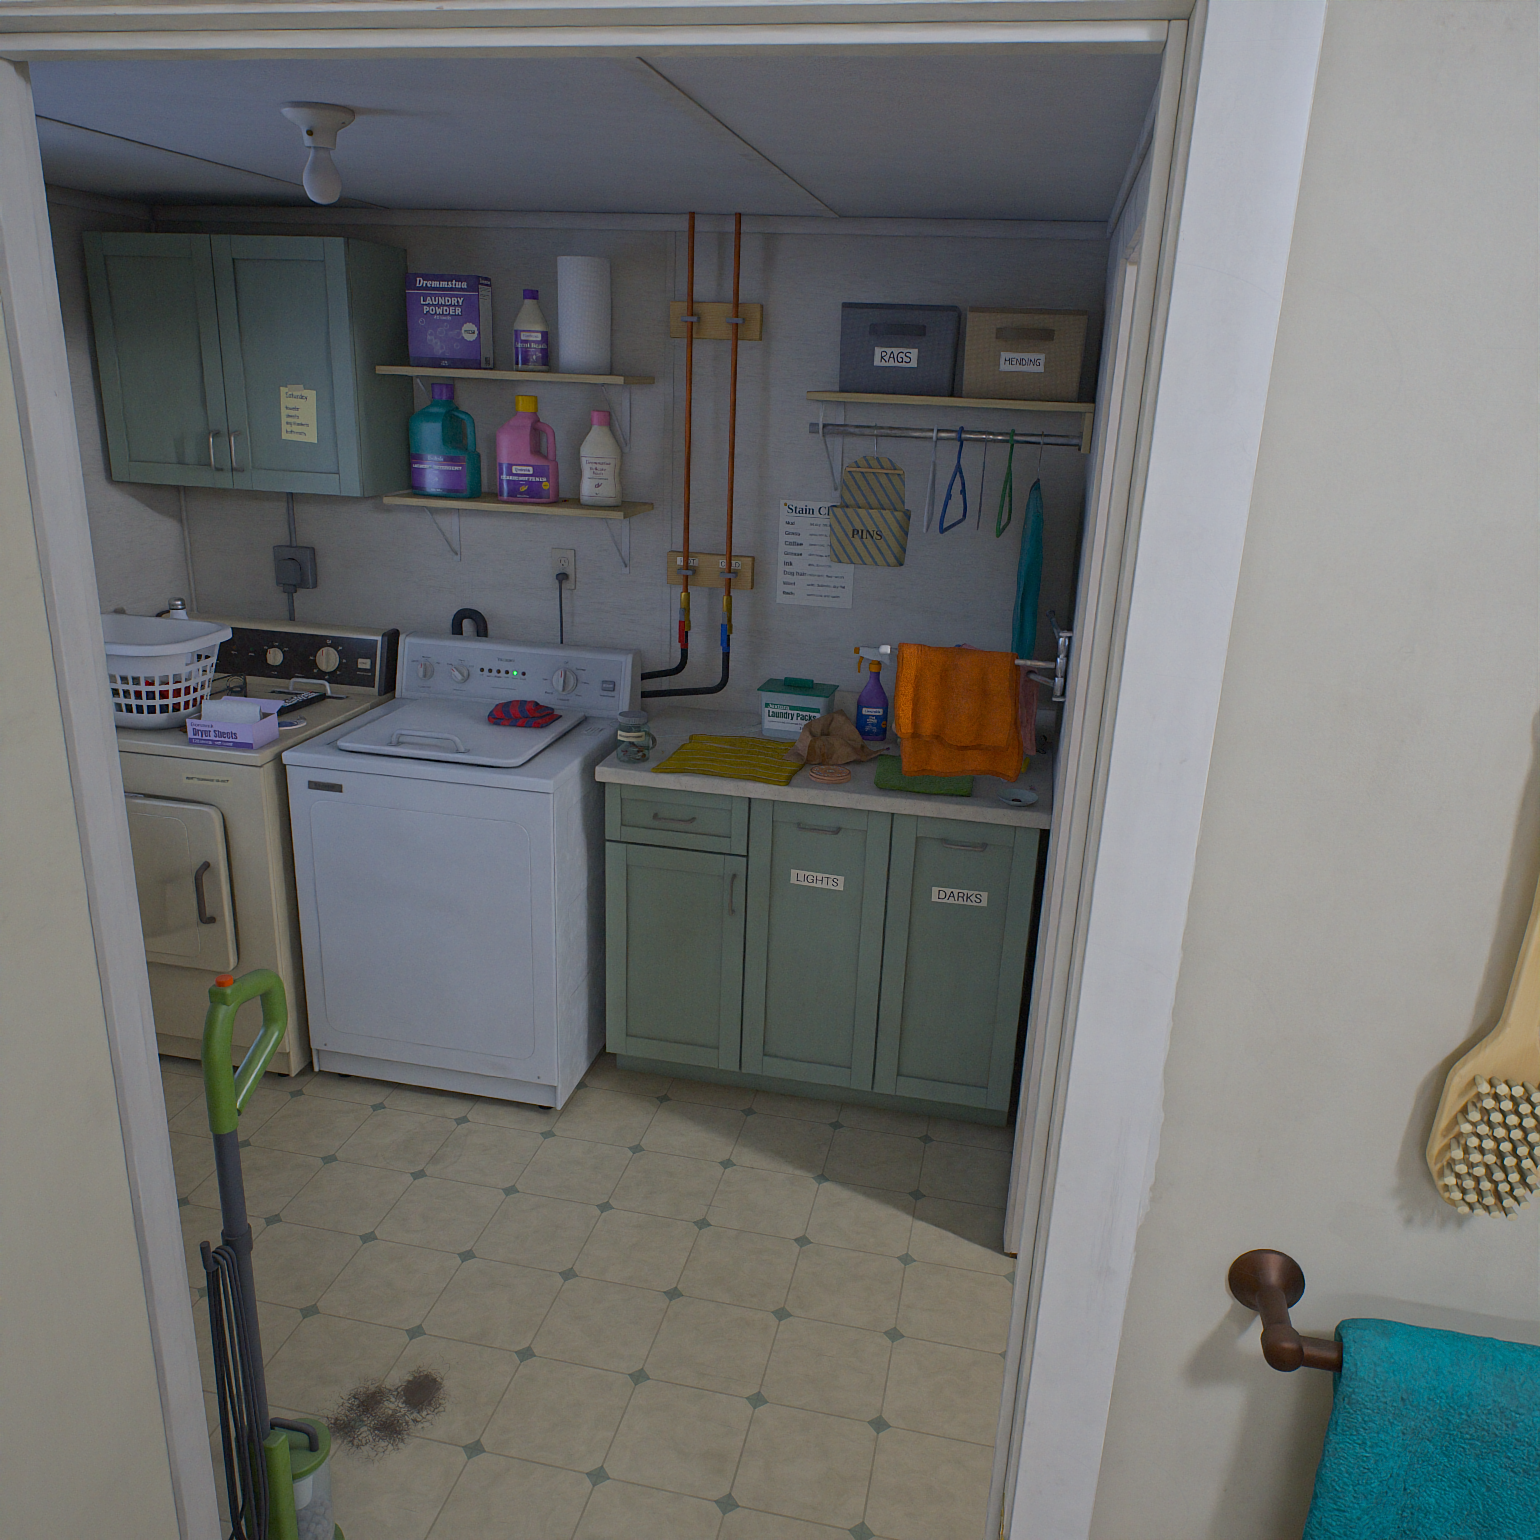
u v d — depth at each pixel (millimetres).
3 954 907
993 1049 3034
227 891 3064
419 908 3023
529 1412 2267
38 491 949
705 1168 2980
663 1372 2370
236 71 1761
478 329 3195
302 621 3745
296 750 2981
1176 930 811
